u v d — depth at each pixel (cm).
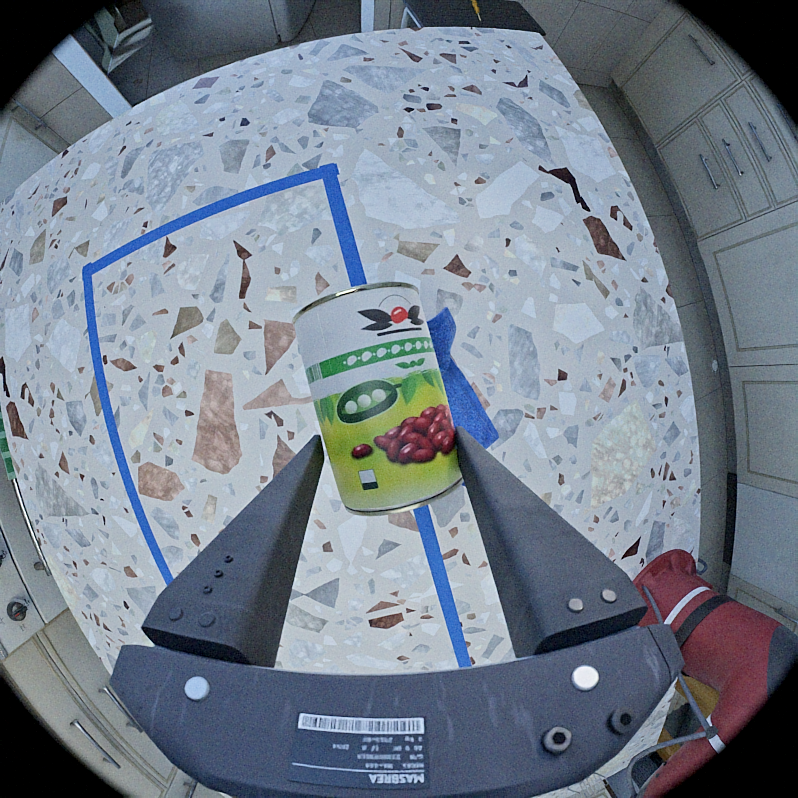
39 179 33.7
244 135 36.8
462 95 38.7
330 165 37.8
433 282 39.1
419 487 15.6
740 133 61.5
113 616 37.0
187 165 36.4
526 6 67.8
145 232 36.3
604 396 41.1
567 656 5.2
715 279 104.5
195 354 37.4
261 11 79.5
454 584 40.3
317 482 16.2
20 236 33.9
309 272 38.1
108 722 38.3
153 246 36.5
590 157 40.2
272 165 37.3
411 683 5.1
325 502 38.9
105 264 35.9
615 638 5.3
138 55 96.7
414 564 39.9
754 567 98.1
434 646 40.5
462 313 39.4
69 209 34.8
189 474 37.7
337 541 39.2
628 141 115.9
